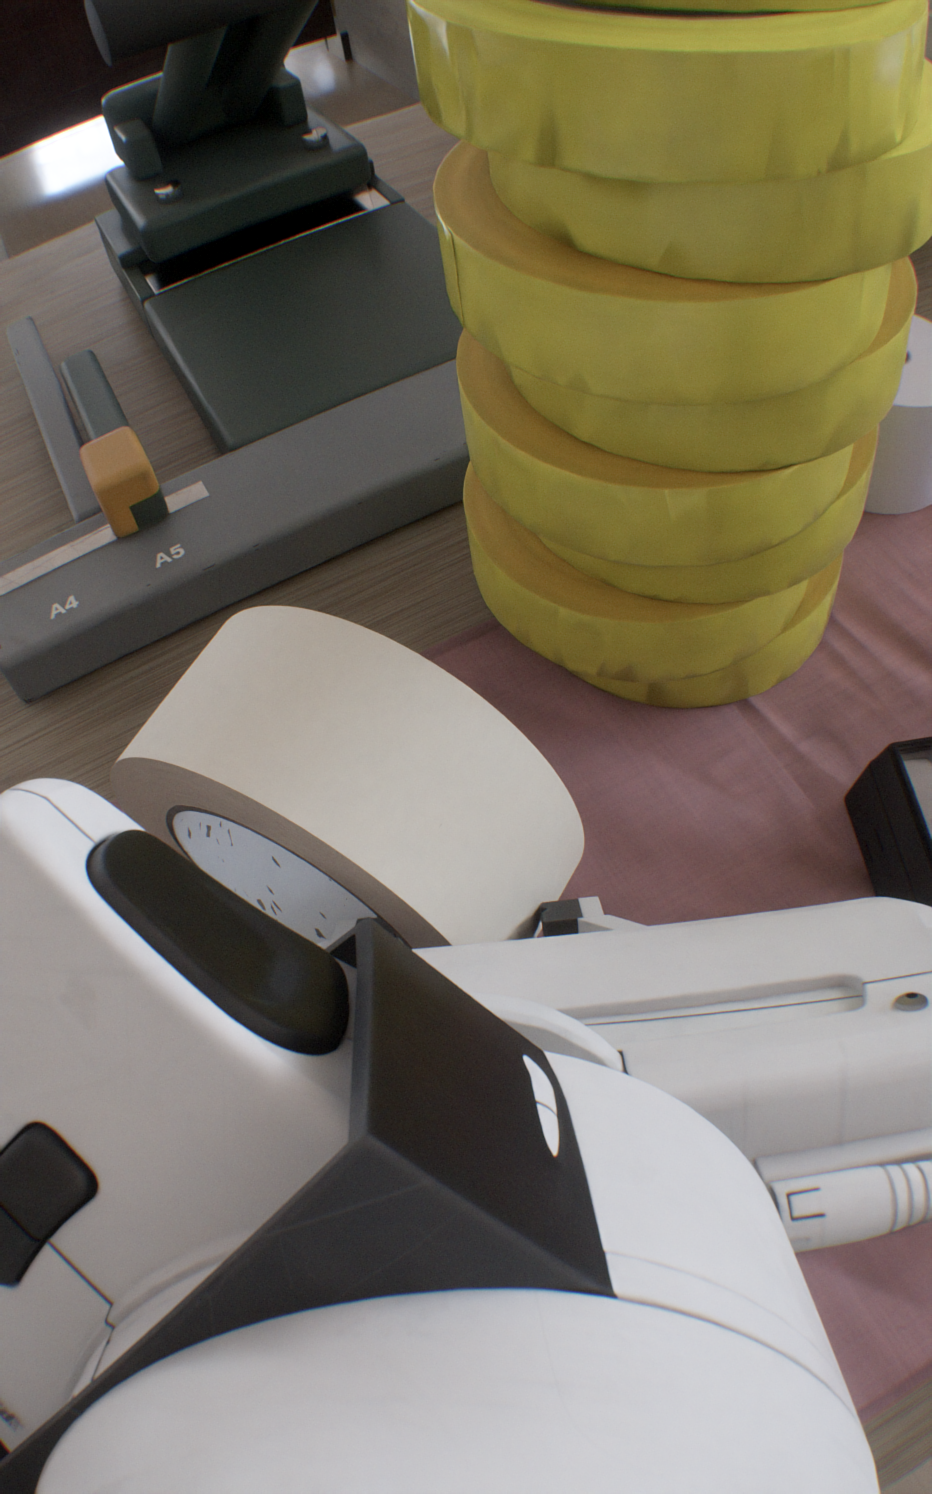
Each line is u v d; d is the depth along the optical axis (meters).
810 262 0.216
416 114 0.666
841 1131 0.158
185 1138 0.097
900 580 0.398
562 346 0.242
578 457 0.282
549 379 0.253
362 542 0.434
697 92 0.176
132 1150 0.098
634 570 0.322
